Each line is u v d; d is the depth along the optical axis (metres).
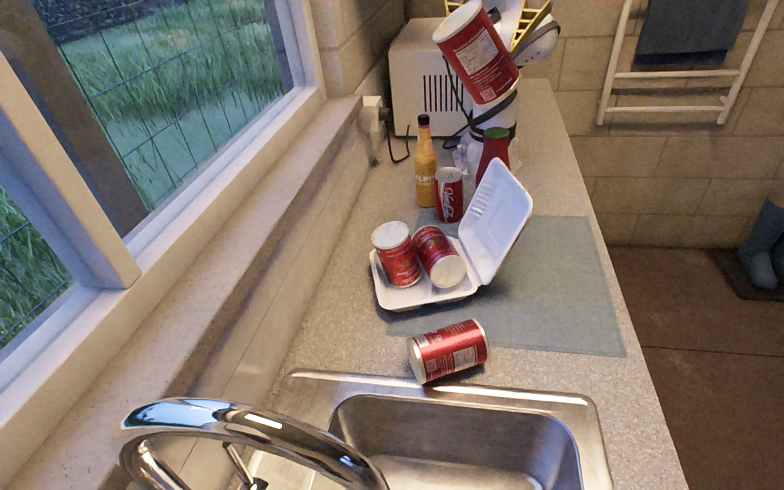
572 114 1.869
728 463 1.384
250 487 0.487
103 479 0.337
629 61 1.699
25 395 0.353
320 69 0.958
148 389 0.400
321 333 0.754
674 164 1.945
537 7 0.546
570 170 1.141
